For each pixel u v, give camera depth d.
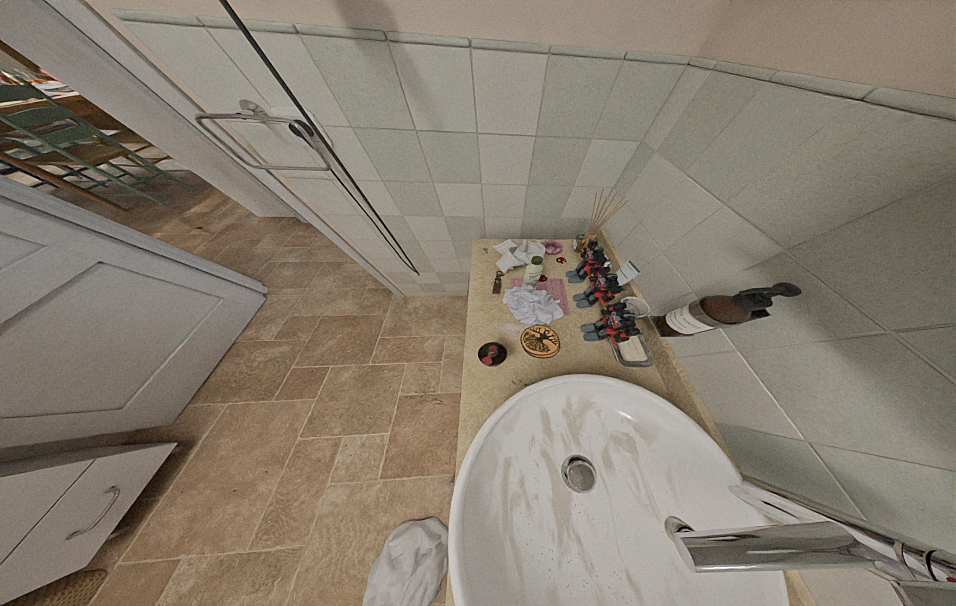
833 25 0.243
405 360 1.185
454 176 0.611
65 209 0.755
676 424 0.329
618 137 0.529
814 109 0.251
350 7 0.336
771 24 0.296
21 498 0.564
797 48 0.271
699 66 0.387
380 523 0.801
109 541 0.740
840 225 0.235
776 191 0.287
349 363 1.159
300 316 1.318
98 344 0.788
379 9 0.339
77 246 0.753
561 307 0.576
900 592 0.126
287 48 0.368
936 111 0.182
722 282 0.357
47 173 1.511
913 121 0.193
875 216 0.213
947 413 0.181
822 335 0.249
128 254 0.858
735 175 0.334
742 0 0.329
